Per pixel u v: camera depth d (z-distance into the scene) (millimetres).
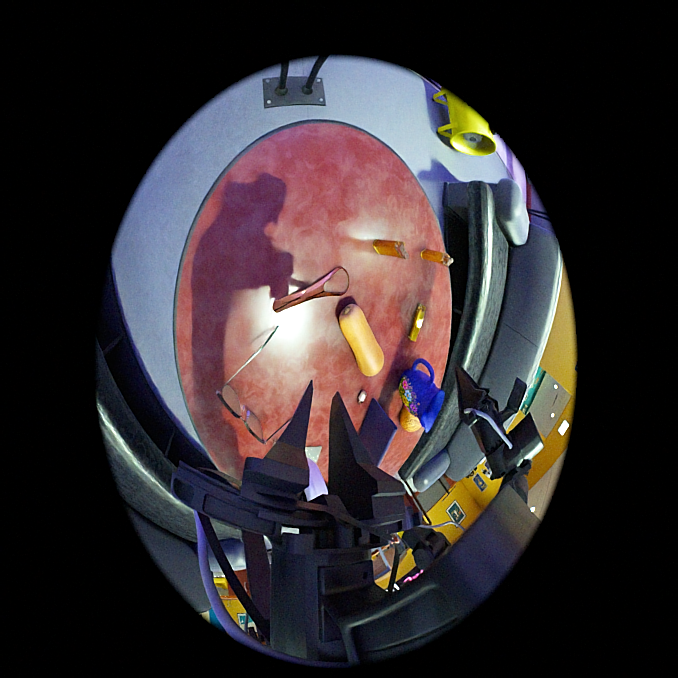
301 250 247
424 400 376
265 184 181
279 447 77
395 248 235
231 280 220
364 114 466
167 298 503
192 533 566
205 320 223
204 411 279
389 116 490
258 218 200
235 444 342
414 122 524
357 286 311
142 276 388
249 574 184
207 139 298
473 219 588
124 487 270
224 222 180
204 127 259
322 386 373
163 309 508
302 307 287
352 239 269
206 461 894
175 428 713
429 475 1305
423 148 623
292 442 89
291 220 221
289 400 353
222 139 332
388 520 78
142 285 402
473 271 738
